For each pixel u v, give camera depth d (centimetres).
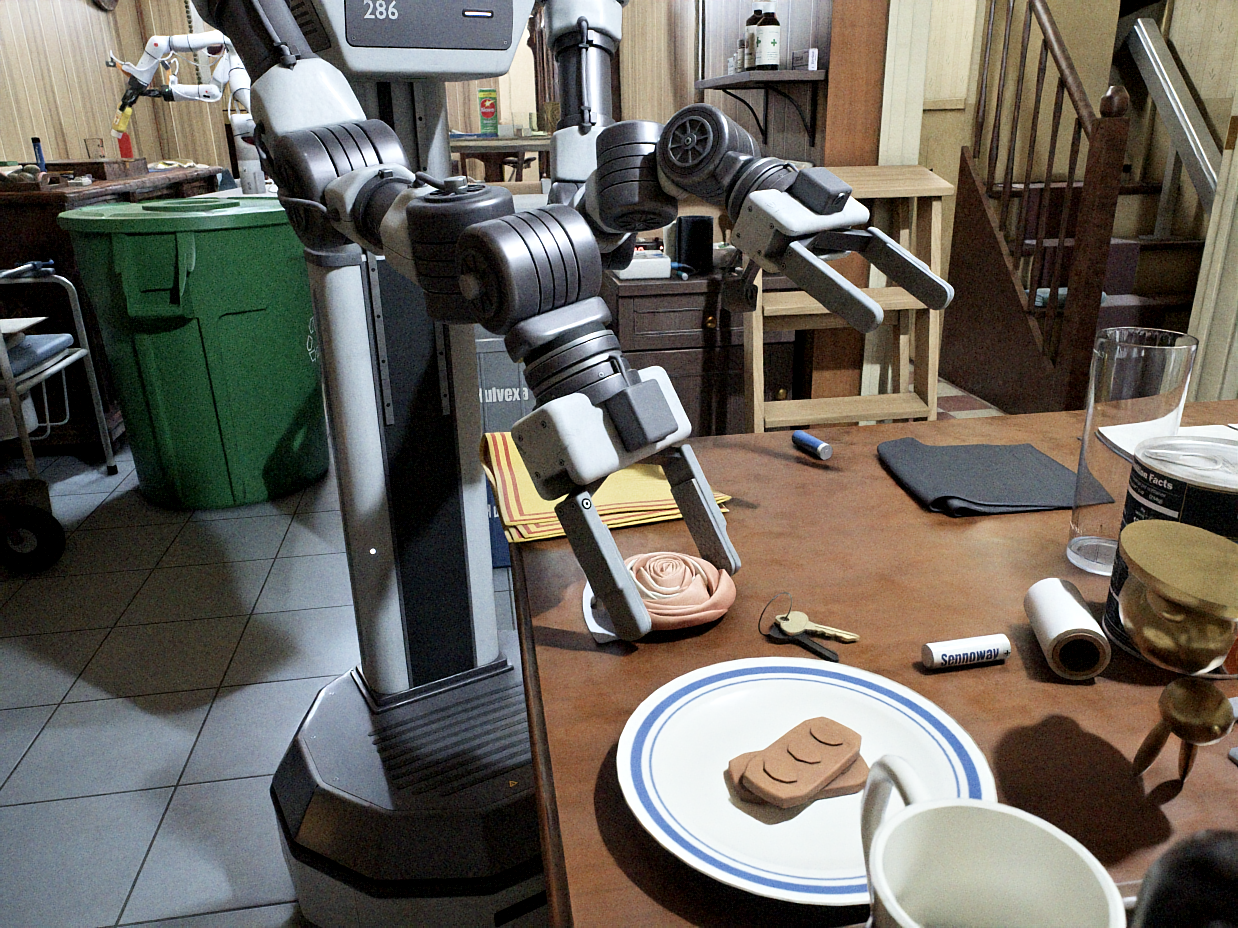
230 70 399.9
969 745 43.1
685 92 327.8
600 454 53.8
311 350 285.8
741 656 53.8
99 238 245.8
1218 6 345.0
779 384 228.8
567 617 58.4
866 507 74.1
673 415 56.0
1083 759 44.7
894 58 197.5
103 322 261.7
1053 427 92.3
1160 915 16.7
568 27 102.6
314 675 191.4
